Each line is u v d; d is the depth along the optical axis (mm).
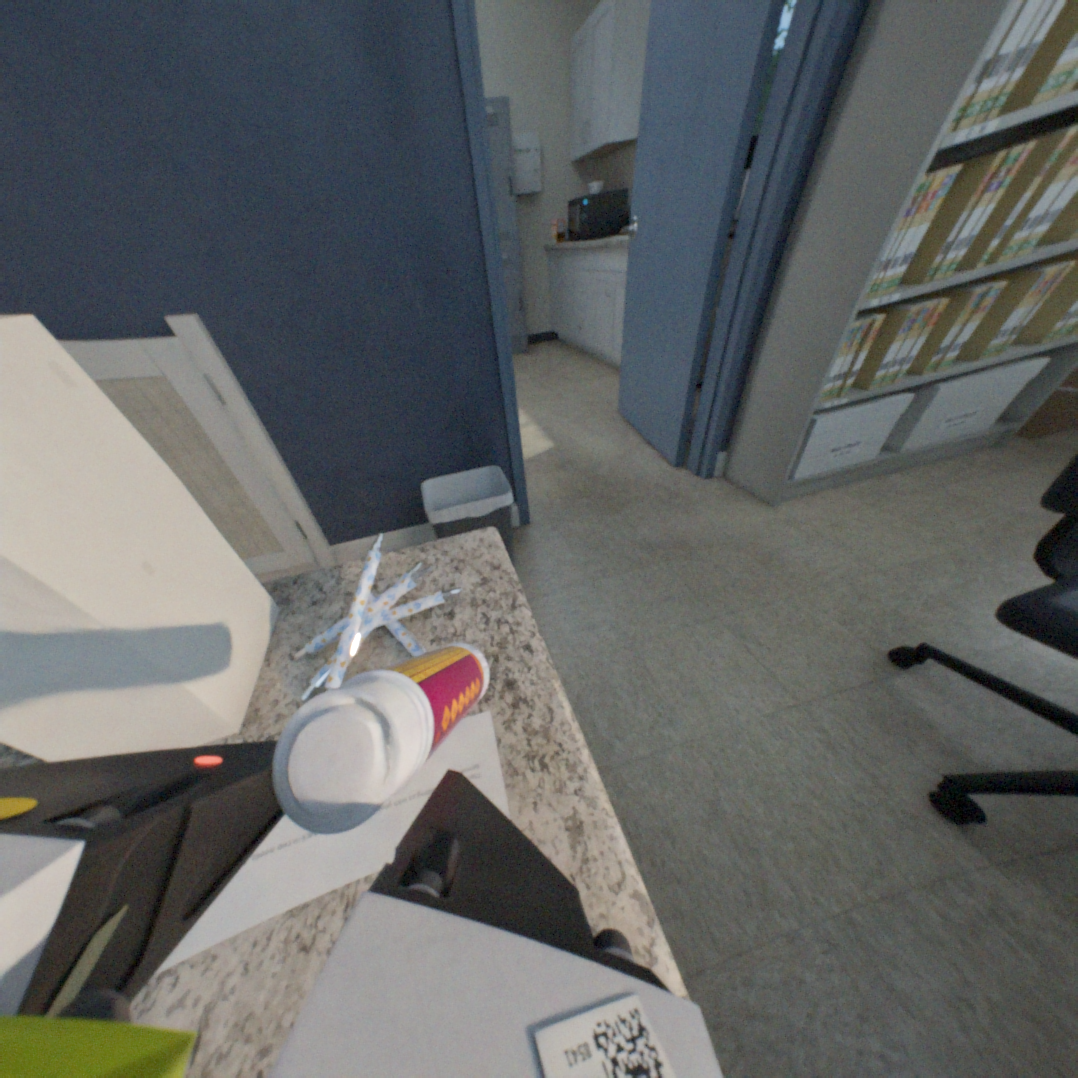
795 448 1534
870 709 1006
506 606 357
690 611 1290
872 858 800
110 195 963
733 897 765
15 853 52
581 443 2413
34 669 223
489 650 320
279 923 208
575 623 1296
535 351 4501
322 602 386
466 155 1057
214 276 1058
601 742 989
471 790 100
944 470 1781
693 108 1544
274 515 1365
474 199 1105
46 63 879
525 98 3727
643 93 1879
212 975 200
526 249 4300
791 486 1685
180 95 917
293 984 193
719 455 1873
